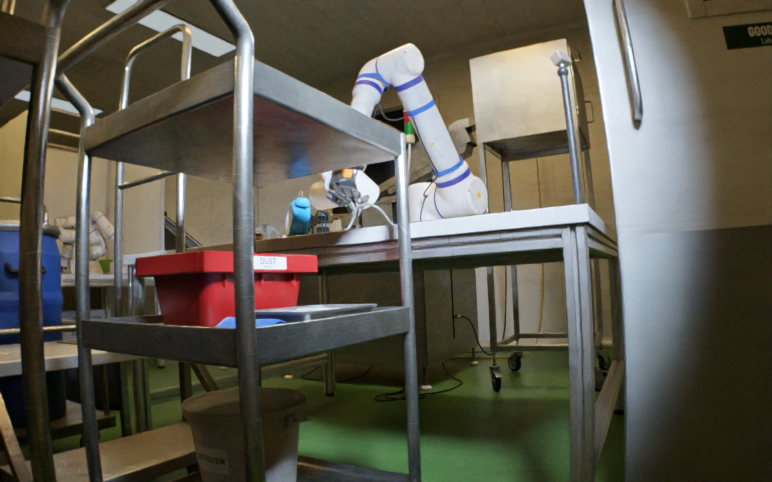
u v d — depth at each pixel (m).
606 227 1.238
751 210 0.913
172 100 0.664
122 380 1.413
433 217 2.106
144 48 1.468
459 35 4.108
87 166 0.793
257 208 5.466
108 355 1.061
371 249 1.099
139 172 3.725
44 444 0.424
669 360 0.965
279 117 0.704
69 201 3.603
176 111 0.657
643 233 1.009
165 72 4.435
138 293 1.586
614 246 1.631
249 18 3.632
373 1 3.519
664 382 0.965
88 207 0.792
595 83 3.758
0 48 0.415
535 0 3.523
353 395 2.483
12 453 0.718
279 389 1.011
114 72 4.286
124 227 3.783
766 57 0.906
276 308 0.862
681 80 0.987
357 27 3.909
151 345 0.655
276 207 5.325
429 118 1.869
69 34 3.474
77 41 3.606
